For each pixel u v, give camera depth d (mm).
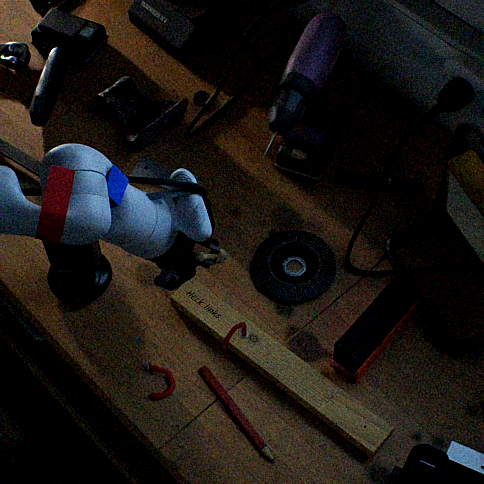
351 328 1308
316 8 1666
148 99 1599
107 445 2008
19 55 1654
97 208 1007
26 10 1767
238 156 1557
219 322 1363
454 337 1362
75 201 999
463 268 1421
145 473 1971
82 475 2204
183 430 1293
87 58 1665
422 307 1367
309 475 1252
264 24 1728
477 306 1389
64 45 1657
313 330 1374
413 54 1466
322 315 1388
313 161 1493
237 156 1557
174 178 1166
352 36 1635
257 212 1493
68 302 1410
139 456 1993
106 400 1342
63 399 2095
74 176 1007
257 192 1515
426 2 1424
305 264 1433
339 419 1275
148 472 1972
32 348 2142
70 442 2251
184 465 1264
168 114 1531
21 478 2202
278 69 1664
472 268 1421
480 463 1250
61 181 1001
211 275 1431
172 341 1370
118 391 1328
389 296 1334
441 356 1345
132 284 1425
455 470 1233
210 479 1253
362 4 1490
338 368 1333
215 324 1361
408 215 1483
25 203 986
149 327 1384
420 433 1281
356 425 1269
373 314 1319
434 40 1409
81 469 2212
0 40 1724
